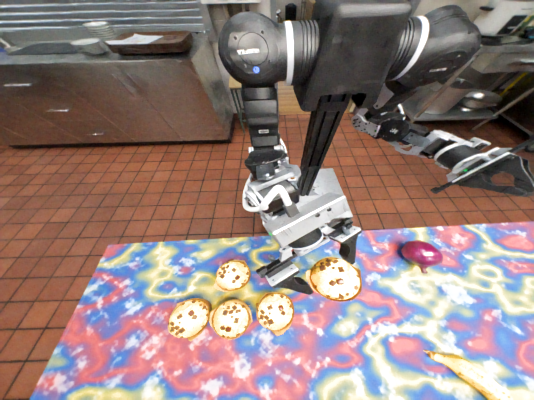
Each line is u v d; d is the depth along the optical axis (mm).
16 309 979
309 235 216
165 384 300
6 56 1067
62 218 1320
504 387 293
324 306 363
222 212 1332
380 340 330
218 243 446
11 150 1804
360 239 447
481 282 386
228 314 311
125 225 1278
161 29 1223
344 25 211
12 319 952
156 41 1056
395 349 322
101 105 1289
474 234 451
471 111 1710
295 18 4649
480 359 313
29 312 970
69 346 331
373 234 455
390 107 424
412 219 1276
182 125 1503
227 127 1709
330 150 1737
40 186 1511
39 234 1245
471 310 356
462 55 258
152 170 1607
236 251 434
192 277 400
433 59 261
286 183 206
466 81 1523
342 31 216
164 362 316
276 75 266
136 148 1796
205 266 414
